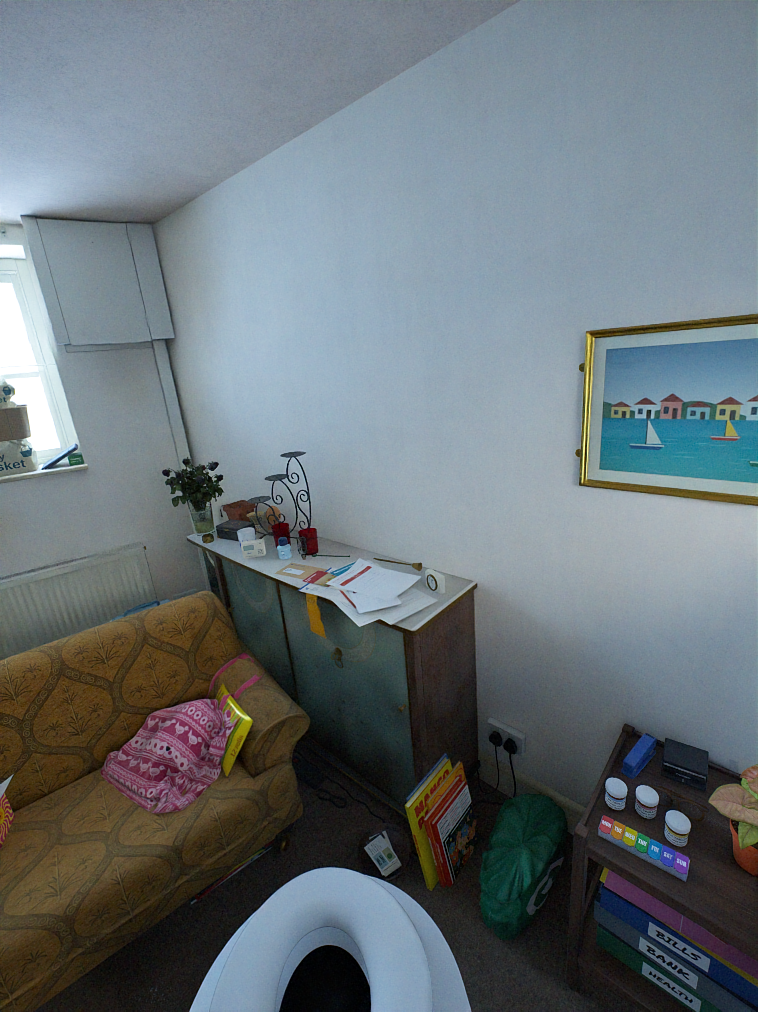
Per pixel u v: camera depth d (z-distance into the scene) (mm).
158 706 1831
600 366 1198
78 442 2857
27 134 1485
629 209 1069
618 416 1203
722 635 1190
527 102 1145
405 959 1007
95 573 2678
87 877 1303
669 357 1093
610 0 988
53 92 1285
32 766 1597
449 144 1301
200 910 1554
